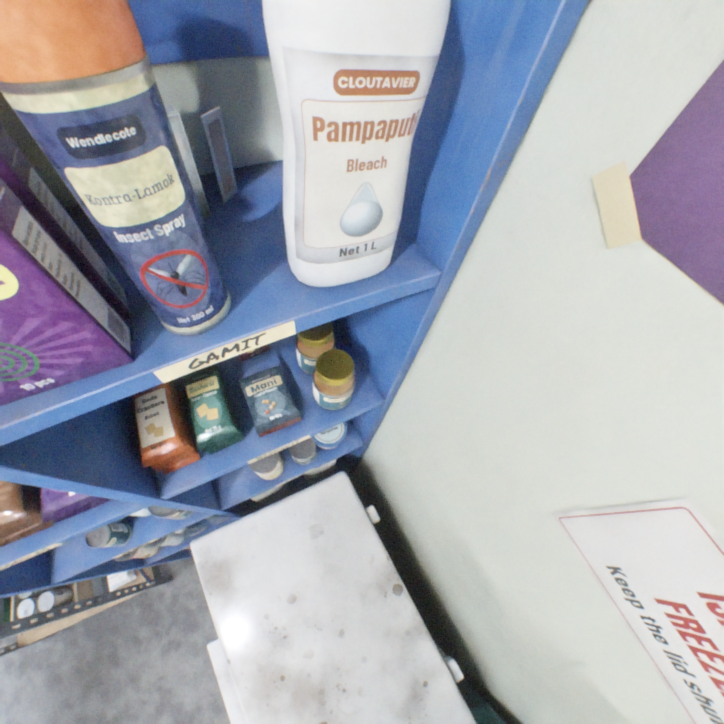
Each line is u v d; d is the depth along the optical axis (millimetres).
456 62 166
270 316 225
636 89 119
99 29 77
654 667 218
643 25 107
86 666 1069
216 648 588
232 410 483
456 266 266
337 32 104
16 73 75
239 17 216
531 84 138
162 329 211
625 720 271
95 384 185
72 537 380
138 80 95
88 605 770
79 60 78
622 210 143
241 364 539
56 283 128
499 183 196
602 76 127
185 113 268
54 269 129
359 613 637
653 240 136
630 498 200
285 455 759
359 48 111
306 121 136
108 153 102
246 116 297
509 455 319
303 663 578
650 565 198
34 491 360
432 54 125
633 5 106
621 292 162
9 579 479
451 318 328
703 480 152
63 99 83
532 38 126
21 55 72
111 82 88
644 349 161
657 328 151
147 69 99
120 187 113
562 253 187
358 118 138
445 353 364
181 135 213
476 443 371
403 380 503
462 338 324
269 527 713
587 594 270
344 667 581
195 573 1301
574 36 129
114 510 398
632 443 187
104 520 389
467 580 561
